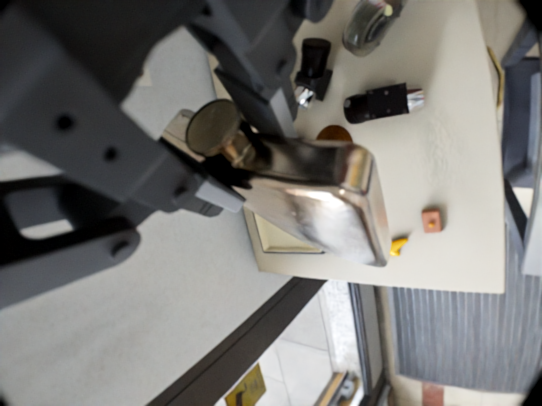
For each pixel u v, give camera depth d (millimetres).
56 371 309
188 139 92
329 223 104
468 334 1094
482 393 1107
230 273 553
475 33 277
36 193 60
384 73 348
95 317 354
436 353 1202
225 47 70
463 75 297
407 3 308
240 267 576
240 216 585
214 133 87
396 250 394
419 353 1251
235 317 556
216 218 533
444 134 327
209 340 501
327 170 81
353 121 359
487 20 792
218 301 524
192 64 509
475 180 320
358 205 81
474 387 1122
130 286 396
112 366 364
